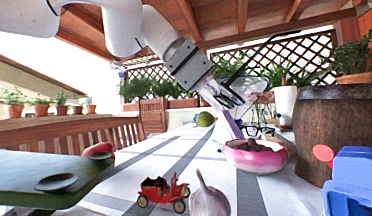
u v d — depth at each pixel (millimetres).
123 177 330
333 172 140
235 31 2217
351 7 1653
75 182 140
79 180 144
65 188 129
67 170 162
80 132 976
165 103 2247
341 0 1676
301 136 266
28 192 119
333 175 140
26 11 233
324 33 1719
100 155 203
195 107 2118
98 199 251
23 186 127
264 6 1734
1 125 1363
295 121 279
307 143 255
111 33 285
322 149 158
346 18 1621
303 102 265
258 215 194
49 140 814
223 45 2162
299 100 277
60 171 158
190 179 302
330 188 133
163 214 206
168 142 649
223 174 316
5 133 668
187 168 358
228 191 252
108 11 249
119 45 306
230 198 233
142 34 332
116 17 254
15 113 1495
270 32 1896
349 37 1603
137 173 346
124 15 253
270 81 1702
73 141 926
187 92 2340
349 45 1244
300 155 278
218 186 270
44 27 251
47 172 154
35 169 158
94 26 1871
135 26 283
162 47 315
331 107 225
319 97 240
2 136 657
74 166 173
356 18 1590
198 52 300
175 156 453
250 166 275
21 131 718
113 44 307
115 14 249
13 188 123
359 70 1269
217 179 295
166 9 1740
